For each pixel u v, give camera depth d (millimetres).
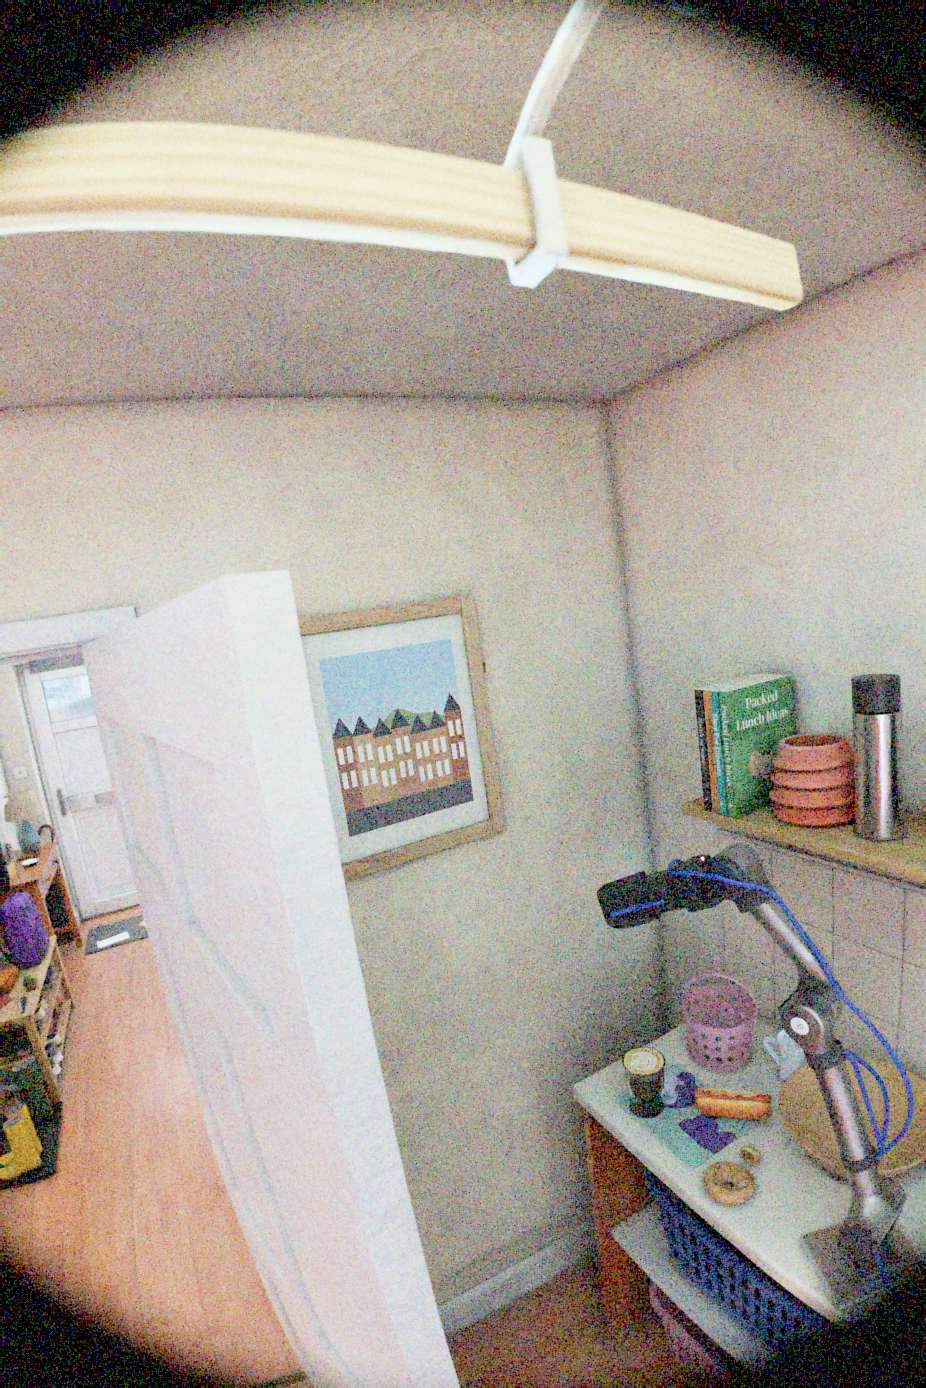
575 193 242
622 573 1643
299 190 194
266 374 1104
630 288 957
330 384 1205
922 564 985
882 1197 789
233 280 775
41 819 4516
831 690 1184
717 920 1571
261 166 188
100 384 1005
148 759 706
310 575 1282
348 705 1323
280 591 365
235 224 194
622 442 1554
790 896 1346
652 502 1506
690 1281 1254
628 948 1741
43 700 4613
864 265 912
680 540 1452
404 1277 431
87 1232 1959
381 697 1354
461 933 1497
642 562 1576
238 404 1195
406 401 1348
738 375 1221
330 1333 798
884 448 999
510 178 229
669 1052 1419
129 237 637
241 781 394
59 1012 3501
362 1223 410
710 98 530
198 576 1186
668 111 551
